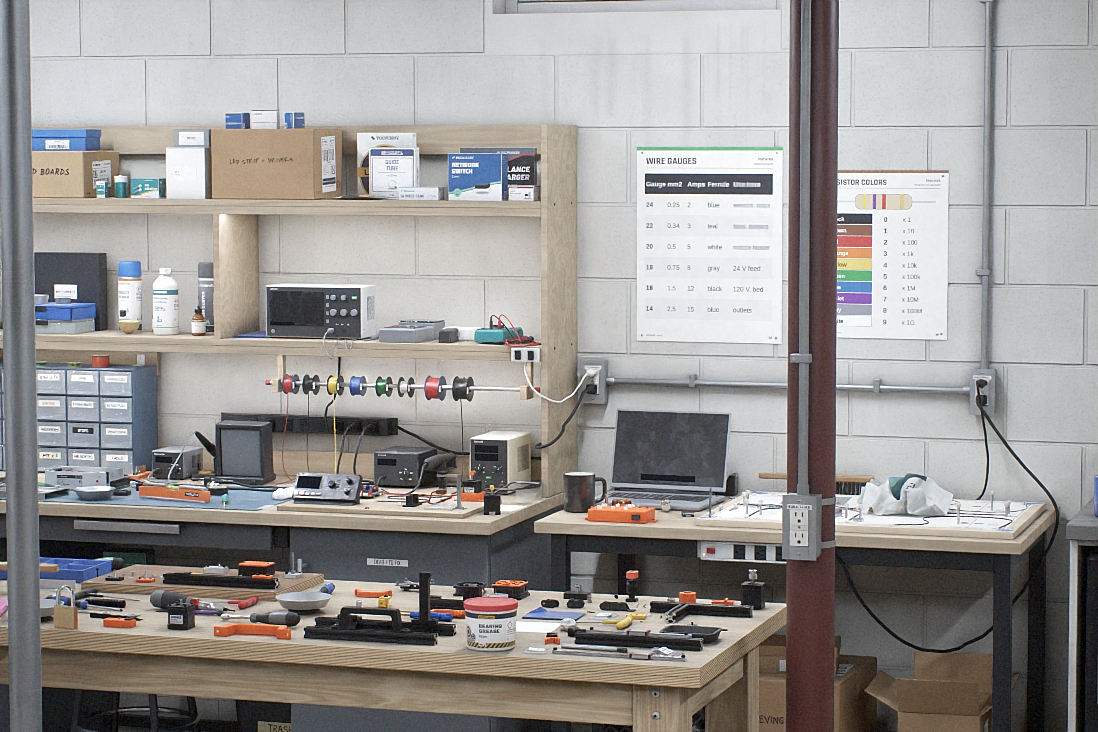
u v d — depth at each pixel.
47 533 7.274
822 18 5.028
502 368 7.595
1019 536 6.589
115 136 7.865
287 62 7.717
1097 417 7.107
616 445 7.344
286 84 7.723
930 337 7.220
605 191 7.463
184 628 5.254
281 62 7.722
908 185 7.205
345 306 7.496
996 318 7.166
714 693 5.219
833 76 5.050
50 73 7.944
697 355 7.424
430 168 7.612
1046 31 7.068
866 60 7.215
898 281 7.234
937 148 7.177
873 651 7.339
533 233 7.536
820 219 5.059
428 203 7.329
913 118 7.190
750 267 7.353
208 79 7.794
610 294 7.482
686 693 4.985
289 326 7.548
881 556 6.636
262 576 5.620
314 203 7.429
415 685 5.108
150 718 7.312
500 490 7.338
